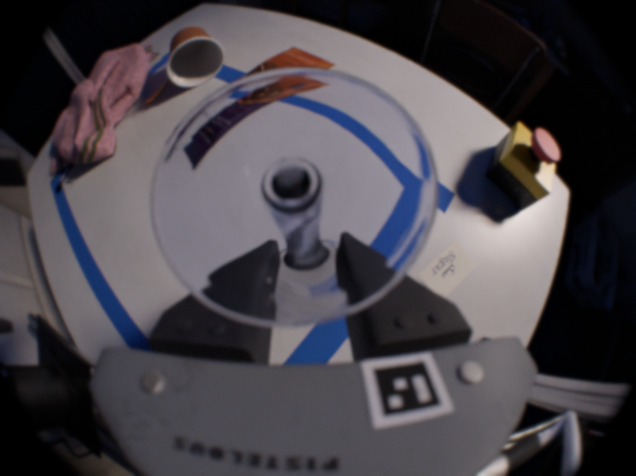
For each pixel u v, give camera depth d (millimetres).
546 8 498
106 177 247
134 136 263
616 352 774
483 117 274
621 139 535
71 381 143
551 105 872
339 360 198
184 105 274
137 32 1396
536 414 760
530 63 384
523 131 206
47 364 133
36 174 259
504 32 373
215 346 57
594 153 801
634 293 674
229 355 58
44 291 380
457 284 215
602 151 731
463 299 212
